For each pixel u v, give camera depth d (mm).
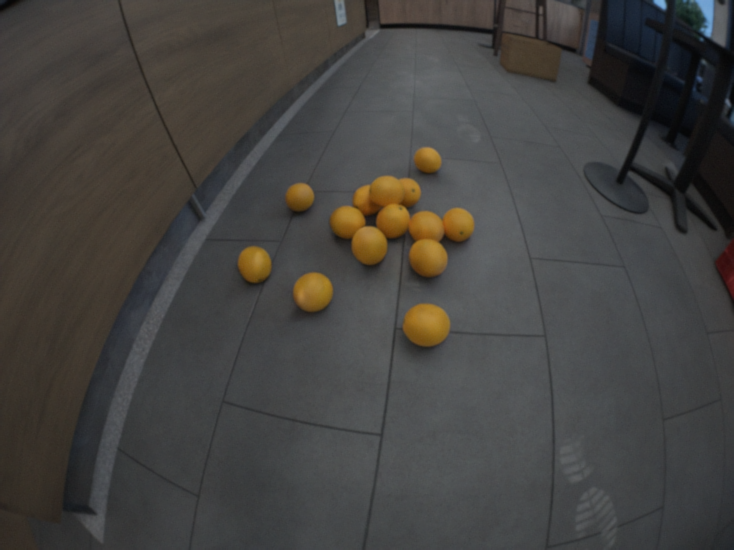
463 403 448
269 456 416
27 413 212
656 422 334
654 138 1077
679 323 444
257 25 812
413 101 1224
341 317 573
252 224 771
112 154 424
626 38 1088
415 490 369
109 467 369
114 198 454
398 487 375
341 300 597
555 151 907
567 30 2641
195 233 781
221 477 389
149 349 553
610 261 586
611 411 382
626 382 406
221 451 419
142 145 503
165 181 604
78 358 368
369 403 466
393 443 421
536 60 1474
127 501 328
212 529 324
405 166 871
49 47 164
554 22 2621
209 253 721
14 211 215
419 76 1506
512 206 728
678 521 166
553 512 300
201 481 381
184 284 664
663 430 318
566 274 580
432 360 502
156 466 389
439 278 608
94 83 315
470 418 431
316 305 536
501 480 357
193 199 751
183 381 505
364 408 461
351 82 1501
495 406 437
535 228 673
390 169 867
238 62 781
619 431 353
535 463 363
